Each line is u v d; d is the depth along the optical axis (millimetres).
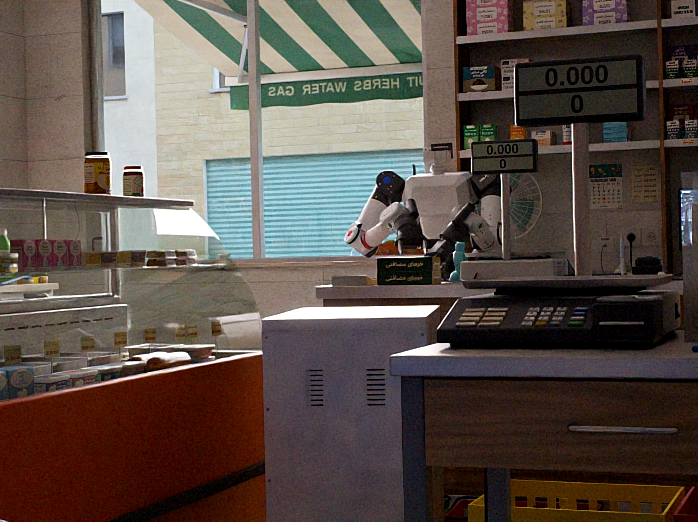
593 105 2192
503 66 5852
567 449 1770
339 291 4281
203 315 6628
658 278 1958
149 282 6734
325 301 4329
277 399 3142
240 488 4049
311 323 3128
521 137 5899
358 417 3118
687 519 2433
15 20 6905
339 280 4320
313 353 3130
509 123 6045
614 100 2180
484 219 4831
